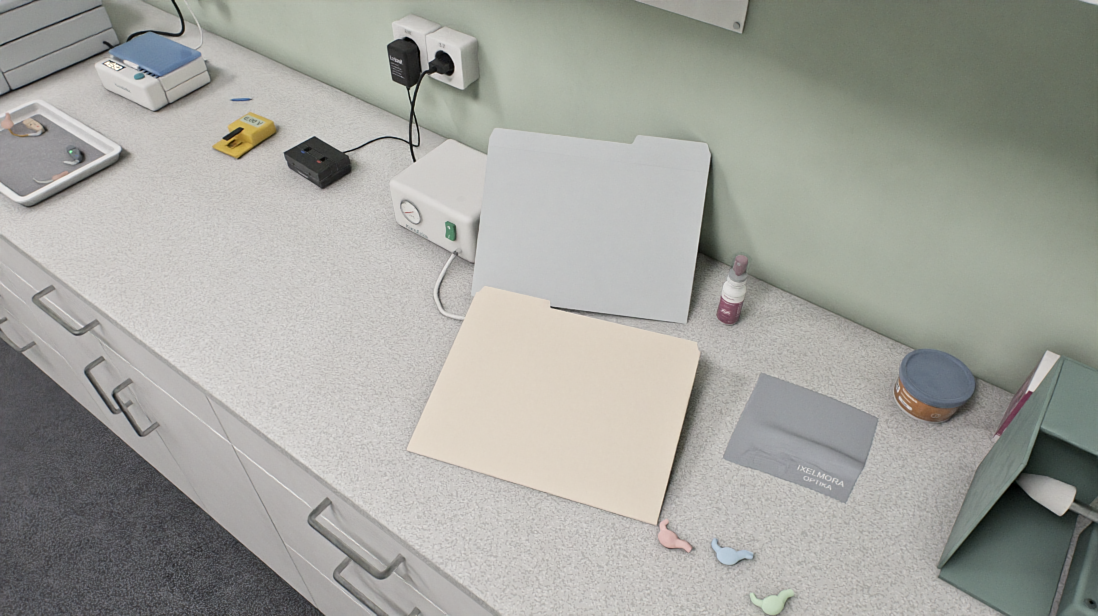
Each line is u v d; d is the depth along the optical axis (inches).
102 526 70.86
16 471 74.90
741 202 41.04
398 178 43.97
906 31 30.93
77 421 78.97
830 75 33.93
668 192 40.38
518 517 33.17
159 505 72.34
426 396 37.66
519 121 47.74
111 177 49.92
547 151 40.53
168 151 51.91
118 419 66.69
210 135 53.22
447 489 34.11
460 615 36.48
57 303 51.72
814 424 36.47
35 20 56.12
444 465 34.96
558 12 40.92
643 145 40.26
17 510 71.99
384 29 50.33
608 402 35.82
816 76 34.34
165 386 46.40
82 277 43.47
